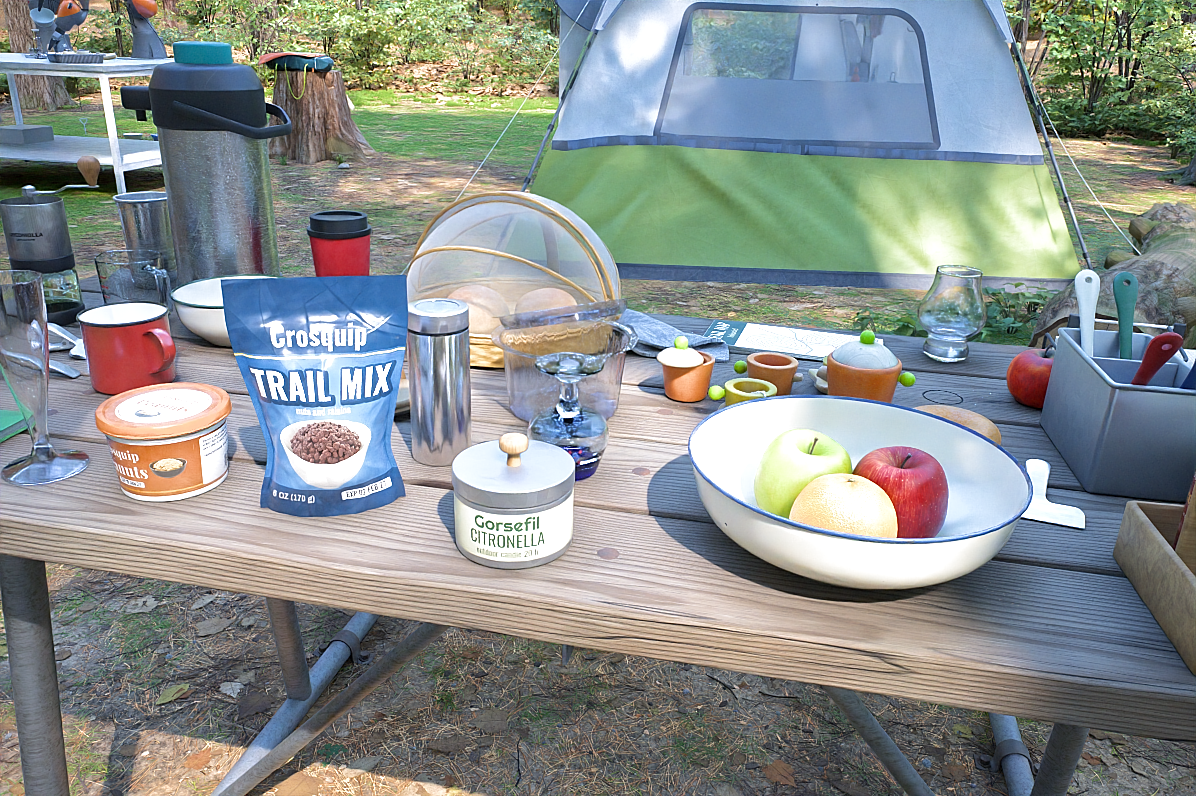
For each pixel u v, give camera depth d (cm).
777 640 61.2
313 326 70.1
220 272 126.1
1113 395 78.1
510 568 67.2
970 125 455.0
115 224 532.1
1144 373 76.4
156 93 118.4
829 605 64.3
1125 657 59.8
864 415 81.1
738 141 458.6
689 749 154.3
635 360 111.4
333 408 70.6
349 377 70.7
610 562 68.7
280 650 151.8
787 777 149.1
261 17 1738.0
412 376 80.6
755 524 62.4
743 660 62.4
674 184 456.7
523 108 1392.8
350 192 658.9
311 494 72.5
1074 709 58.4
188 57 118.9
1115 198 740.5
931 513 69.1
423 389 80.2
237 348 69.9
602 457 85.7
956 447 76.3
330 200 626.7
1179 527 66.8
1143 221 468.1
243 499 76.1
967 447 75.4
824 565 60.8
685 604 63.9
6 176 679.6
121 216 132.8
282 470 72.3
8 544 73.2
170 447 73.3
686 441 89.7
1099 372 80.5
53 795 101.6
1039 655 59.7
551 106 1430.1
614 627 63.6
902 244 452.3
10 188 634.3
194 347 111.1
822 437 74.0
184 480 75.0
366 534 71.4
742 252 452.6
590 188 455.8
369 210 596.7
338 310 70.7
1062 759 127.3
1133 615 64.3
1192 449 78.5
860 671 60.7
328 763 149.0
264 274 120.0
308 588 68.2
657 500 78.1
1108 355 92.6
